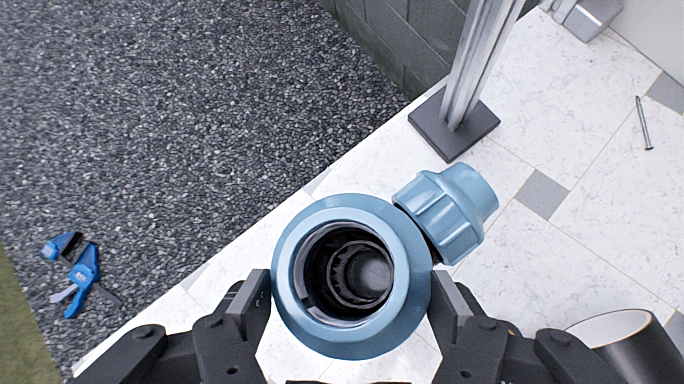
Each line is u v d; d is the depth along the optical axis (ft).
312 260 0.554
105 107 4.924
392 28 3.416
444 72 3.114
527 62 1.117
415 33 3.102
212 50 4.867
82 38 5.245
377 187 1.102
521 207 1.028
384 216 0.496
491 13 0.602
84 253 4.406
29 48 5.353
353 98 4.413
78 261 4.397
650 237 0.964
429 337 0.991
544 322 0.957
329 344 0.473
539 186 1.033
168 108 4.772
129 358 0.307
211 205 4.385
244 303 0.401
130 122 4.813
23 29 5.451
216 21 4.960
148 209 4.498
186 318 1.102
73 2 5.420
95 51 5.158
